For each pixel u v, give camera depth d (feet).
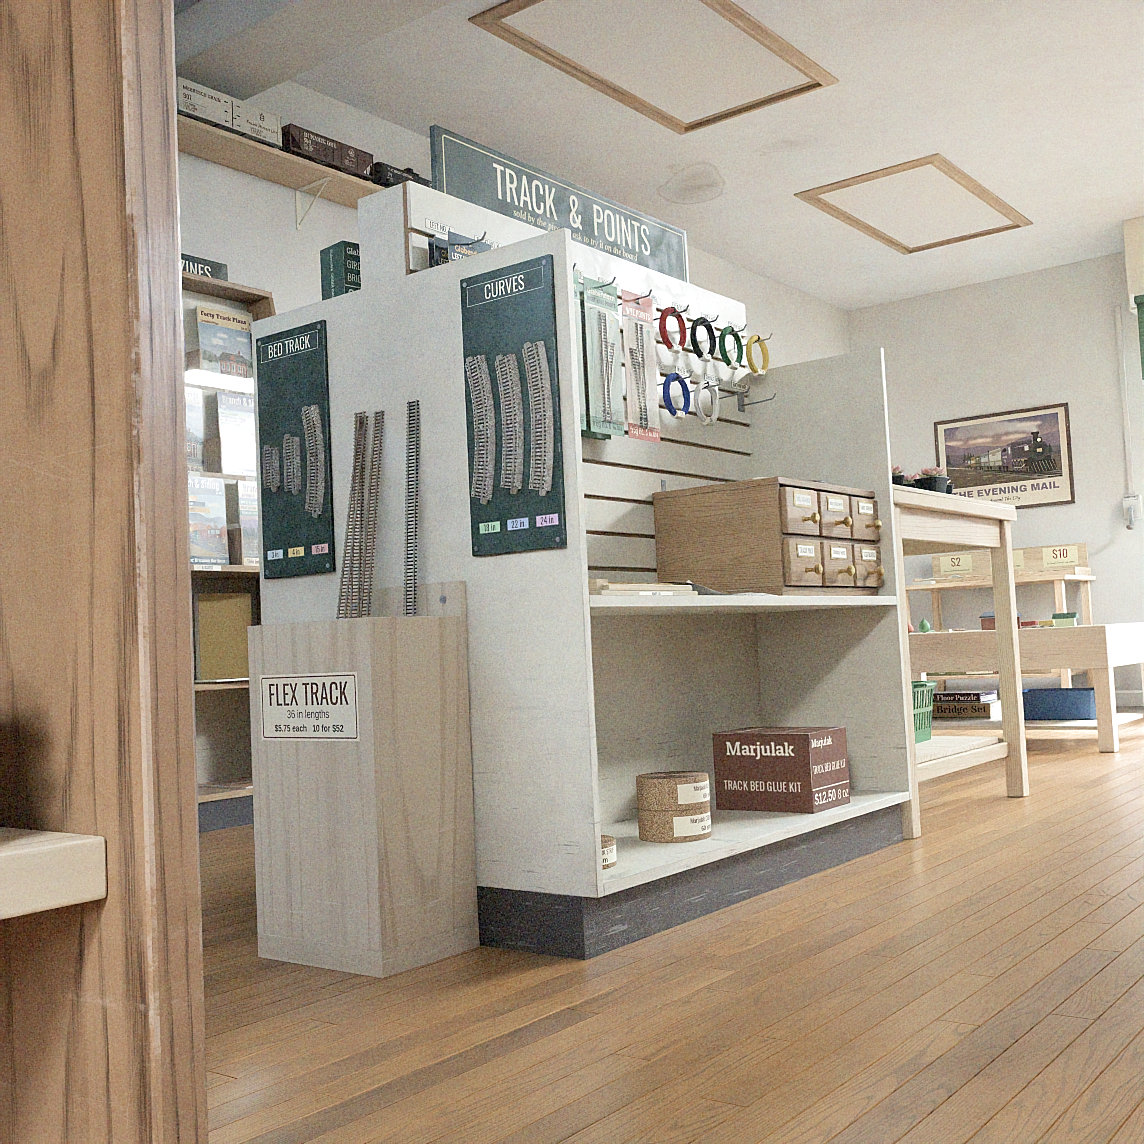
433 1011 5.806
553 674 6.773
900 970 6.120
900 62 15.672
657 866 7.045
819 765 8.929
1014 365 25.416
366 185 15.290
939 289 26.255
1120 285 24.213
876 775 9.962
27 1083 1.294
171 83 1.259
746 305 24.033
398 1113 4.537
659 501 9.362
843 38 14.966
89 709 1.238
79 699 1.249
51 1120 1.266
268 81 14.132
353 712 6.608
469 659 7.142
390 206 7.677
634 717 9.125
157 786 1.187
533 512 6.834
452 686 7.019
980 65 15.864
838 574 9.332
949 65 15.822
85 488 1.249
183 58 13.581
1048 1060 4.760
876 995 5.719
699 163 18.673
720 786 9.267
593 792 6.609
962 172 19.477
